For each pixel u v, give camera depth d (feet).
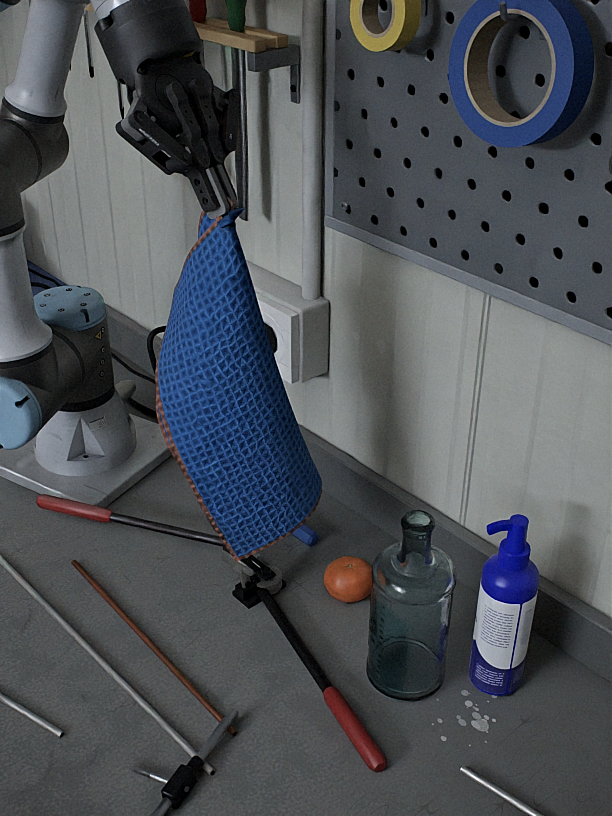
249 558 3.400
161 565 3.483
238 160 3.390
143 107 2.437
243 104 3.270
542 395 2.886
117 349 4.813
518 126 2.307
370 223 3.092
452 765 2.755
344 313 3.459
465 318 3.015
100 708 2.930
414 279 3.126
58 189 4.824
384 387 3.436
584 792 2.675
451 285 3.010
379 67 2.823
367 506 3.665
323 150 3.235
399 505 3.511
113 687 3.000
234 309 2.665
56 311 3.583
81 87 4.298
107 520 3.575
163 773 2.732
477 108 2.382
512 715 2.907
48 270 5.259
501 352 2.951
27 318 3.236
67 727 2.868
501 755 2.783
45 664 3.079
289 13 3.122
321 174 3.265
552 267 2.609
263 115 3.407
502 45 2.474
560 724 2.877
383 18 2.744
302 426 3.919
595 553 2.948
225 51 3.440
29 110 3.087
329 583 3.293
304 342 3.488
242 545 3.038
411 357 3.271
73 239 4.894
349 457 3.714
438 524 3.380
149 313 4.560
